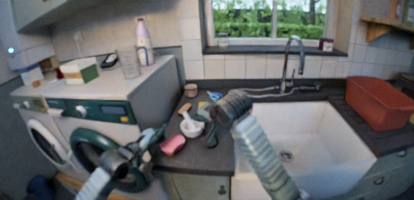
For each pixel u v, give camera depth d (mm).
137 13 870
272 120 926
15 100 609
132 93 493
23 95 564
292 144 870
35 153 1027
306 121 907
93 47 999
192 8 837
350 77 727
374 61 808
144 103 572
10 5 521
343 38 847
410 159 439
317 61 883
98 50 1007
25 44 731
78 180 938
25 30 710
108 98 471
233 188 530
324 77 923
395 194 646
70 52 1036
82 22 913
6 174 645
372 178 506
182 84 1064
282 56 900
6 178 633
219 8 13506
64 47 1019
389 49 742
